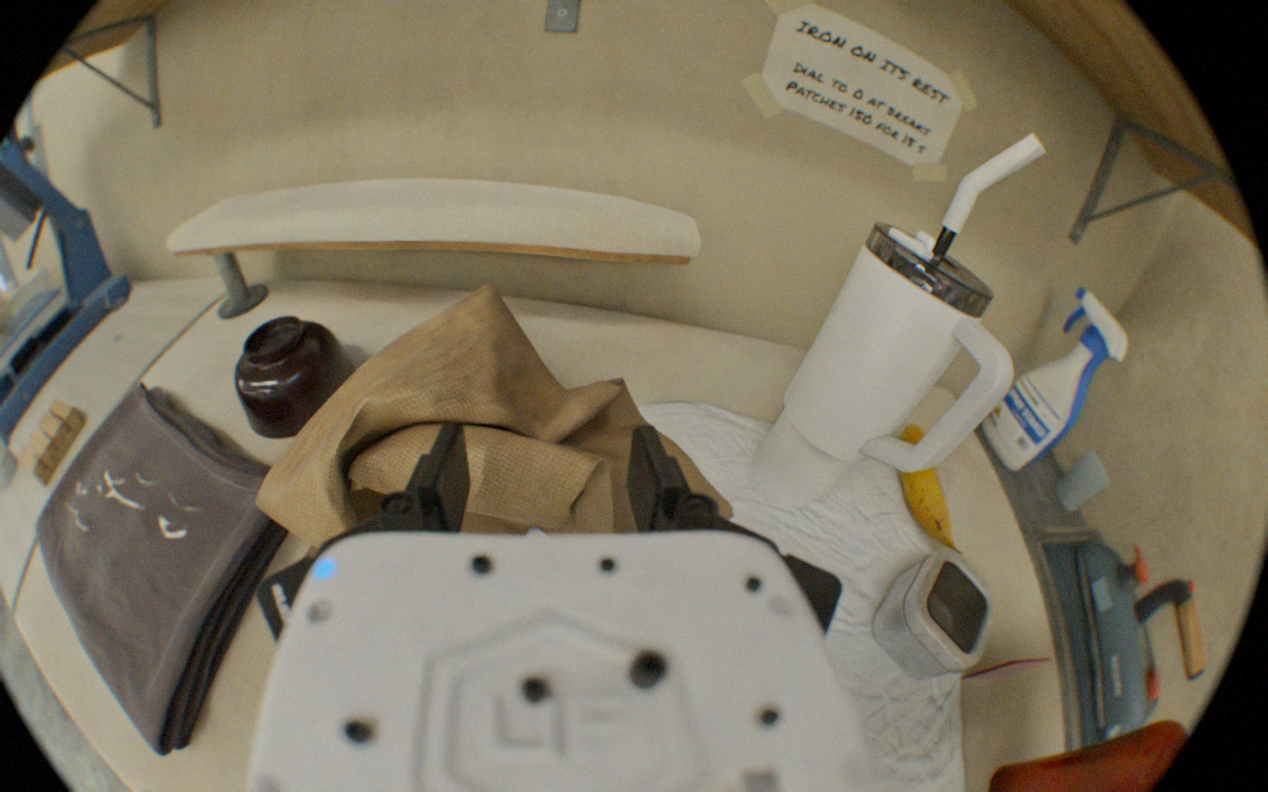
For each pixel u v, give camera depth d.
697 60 0.250
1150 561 0.174
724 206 0.358
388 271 0.447
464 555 0.069
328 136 0.304
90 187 0.230
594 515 0.205
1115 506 0.274
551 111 0.300
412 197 0.274
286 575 0.075
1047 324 0.356
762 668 0.052
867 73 0.222
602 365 0.376
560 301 0.467
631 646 0.055
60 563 0.084
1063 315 0.335
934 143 0.251
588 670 0.051
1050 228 0.260
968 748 0.140
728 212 0.362
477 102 0.292
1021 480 0.369
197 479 0.191
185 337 0.327
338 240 0.264
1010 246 0.301
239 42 0.177
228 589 0.157
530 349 0.285
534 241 0.276
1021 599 0.231
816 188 0.325
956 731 0.152
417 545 0.069
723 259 0.403
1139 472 0.235
